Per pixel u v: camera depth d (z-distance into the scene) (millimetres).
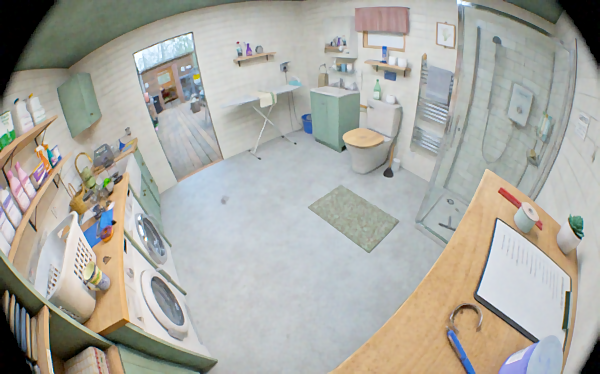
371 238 1753
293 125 3458
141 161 1955
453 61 1291
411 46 1543
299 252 1721
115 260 617
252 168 2728
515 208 332
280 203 2180
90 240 696
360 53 2086
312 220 1975
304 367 1035
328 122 2662
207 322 1267
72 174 950
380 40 1815
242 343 1163
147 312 702
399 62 1665
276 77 2759
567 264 171
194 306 1359
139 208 1363
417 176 2372
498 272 232
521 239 263
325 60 2581
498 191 378
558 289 148
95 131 1452
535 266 210
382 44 1831
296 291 1461
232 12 1763
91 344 319
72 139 1004
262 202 2212
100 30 617
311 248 1742
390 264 1554
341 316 1289
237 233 1913
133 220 1125
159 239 1484
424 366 169
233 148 2983
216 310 1346
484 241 288
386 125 2217
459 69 836
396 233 1776
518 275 214
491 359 139
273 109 3050
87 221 822
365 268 1555
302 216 2023
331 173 2509
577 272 137
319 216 2005
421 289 251
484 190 389
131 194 1272
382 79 2082
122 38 1090
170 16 1326
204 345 1095
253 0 1770
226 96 2470
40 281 248
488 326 179
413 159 2326
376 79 2037
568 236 179
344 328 1221
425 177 2291
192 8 1391
